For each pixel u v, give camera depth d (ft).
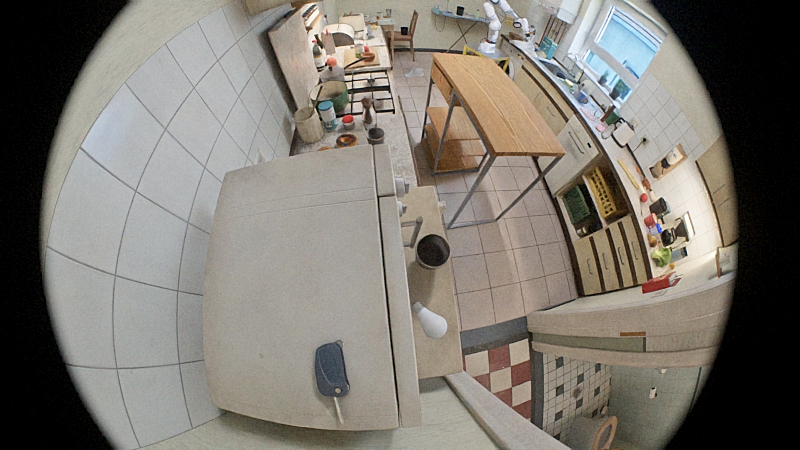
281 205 1.054
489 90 3.300
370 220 1.014
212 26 0.856
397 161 2.981
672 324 0.879
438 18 7.511
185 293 0.986
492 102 3.151
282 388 0.739
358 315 0.865
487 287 5.181
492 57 5.442
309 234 0.995
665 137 1.925
